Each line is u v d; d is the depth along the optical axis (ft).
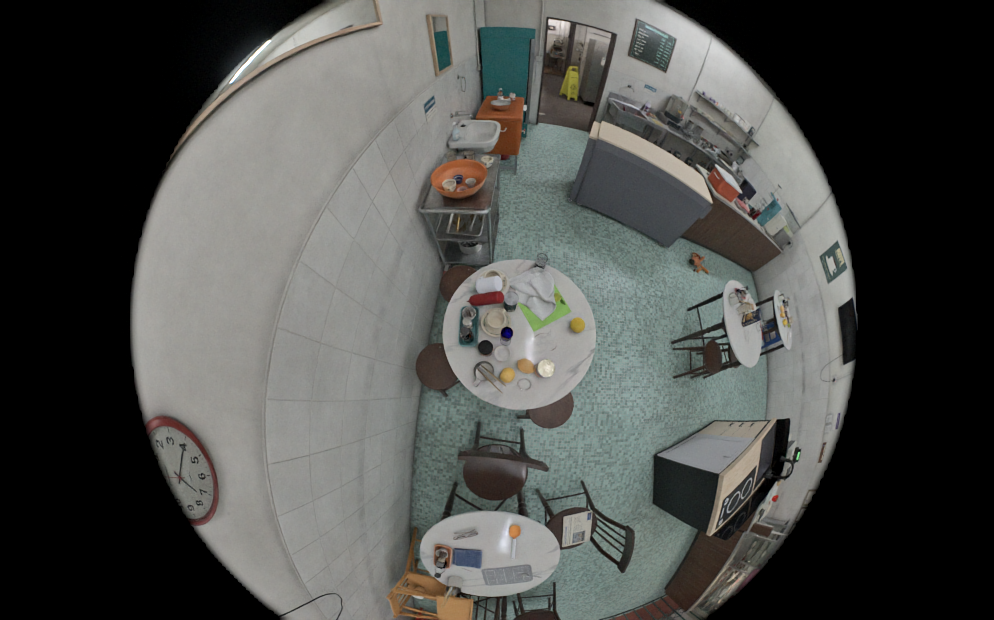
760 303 4.790
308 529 1.207
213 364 0.679
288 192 1.195
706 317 6.095
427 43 1.771
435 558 2.397
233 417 0.804
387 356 3.719
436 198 4.084
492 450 3.941
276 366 1.380
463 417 5.487
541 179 7.724
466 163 3.989
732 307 3.619
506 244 6.835
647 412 5.347
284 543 0.738
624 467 4.931
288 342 1.542
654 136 7.559
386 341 3.645
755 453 2.077
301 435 1.613
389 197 2.951
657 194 5.065
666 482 4.074
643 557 3.671
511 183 7.645
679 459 3.940
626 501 4.585
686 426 5.103
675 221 5.491
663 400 5.410
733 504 1.759
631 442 5.133
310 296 1.806
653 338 5.946
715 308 6.189
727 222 4.974
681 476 3.536
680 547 3.459
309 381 1.839
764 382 5.114
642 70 3.929
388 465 3.690
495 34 3.270
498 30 3.059
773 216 3.141
